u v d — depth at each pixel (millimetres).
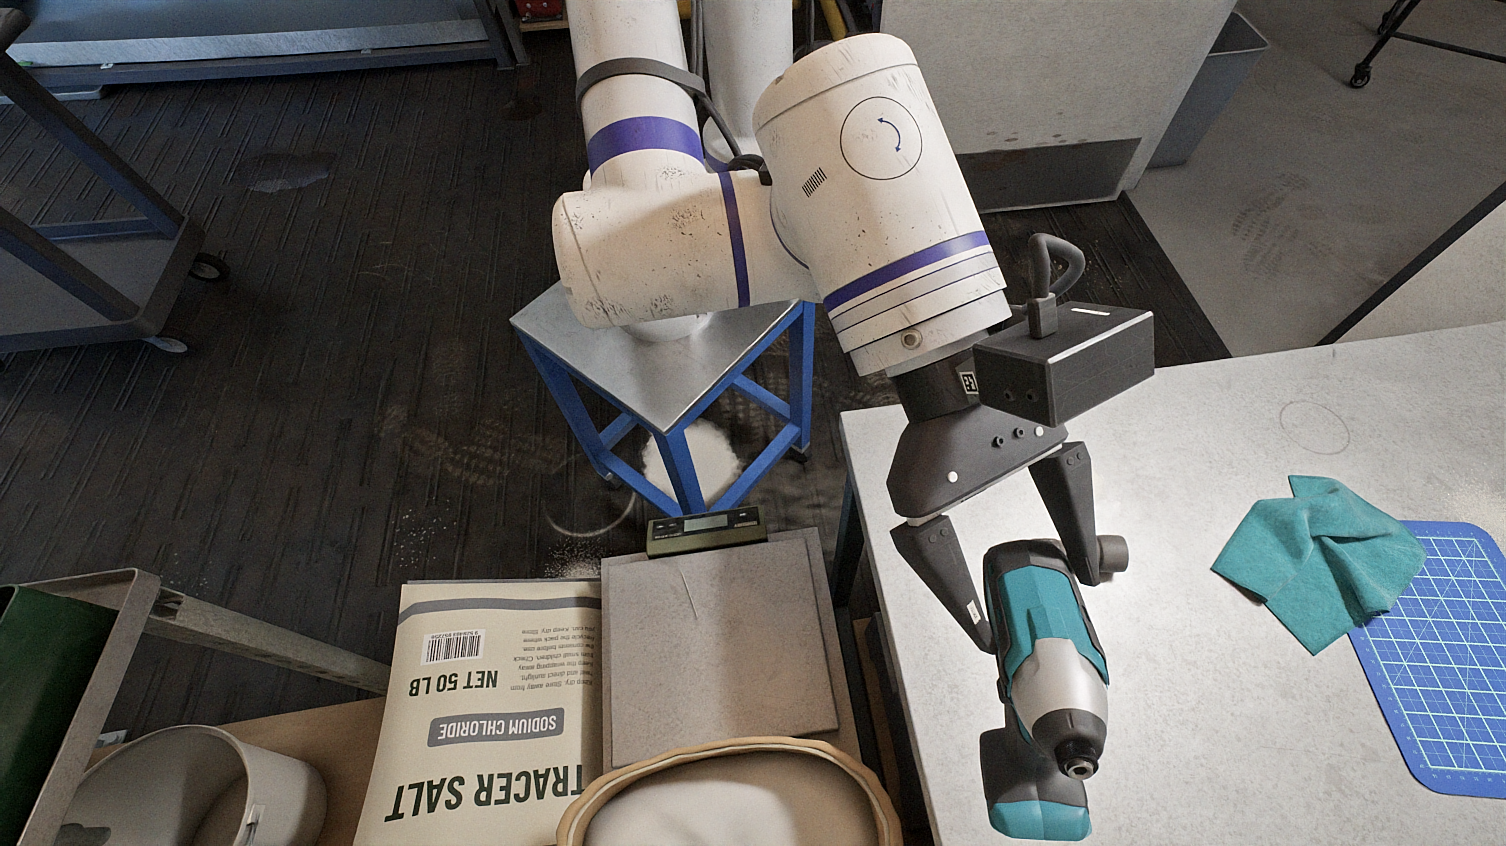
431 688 1071
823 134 335
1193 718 714
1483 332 998
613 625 1103
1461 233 1353
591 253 435
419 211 2425
